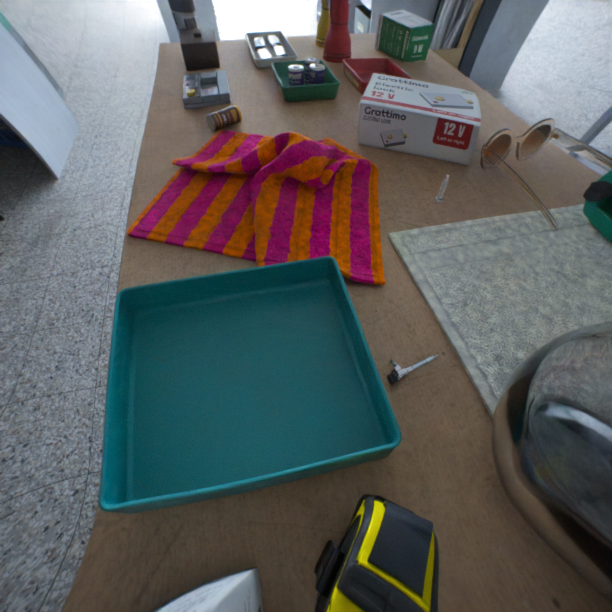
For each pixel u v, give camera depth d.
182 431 0.244
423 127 0.435
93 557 0.201
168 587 0.192
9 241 1.589
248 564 0.199
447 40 2.467
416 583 0.134
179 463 0.231
